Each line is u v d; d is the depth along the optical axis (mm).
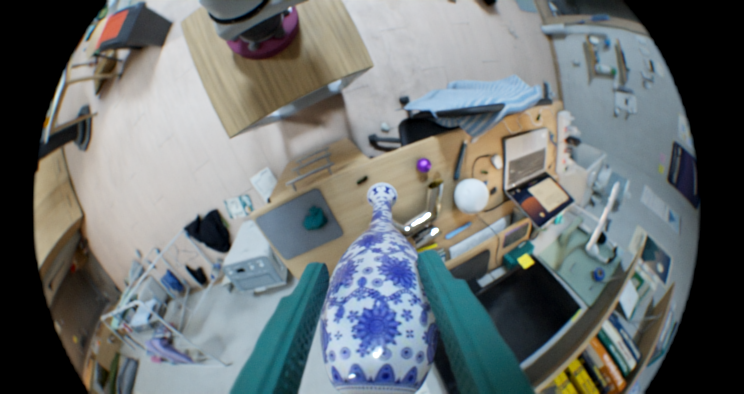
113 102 519
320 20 330
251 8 163
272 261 938
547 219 572
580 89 1005
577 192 728
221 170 1101
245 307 1115
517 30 961
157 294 1247
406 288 105
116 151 712
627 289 251
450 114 435
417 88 1138
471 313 59
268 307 1071
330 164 625
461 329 54
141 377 511
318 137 1167
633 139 586
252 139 1073
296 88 402
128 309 619
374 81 1073
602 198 740
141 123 743
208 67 312
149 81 632
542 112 589
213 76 329
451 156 600
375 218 216
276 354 51
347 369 77
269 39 297
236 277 909
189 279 1403
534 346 385
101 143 591
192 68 737
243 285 942
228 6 134
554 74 1199
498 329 489
